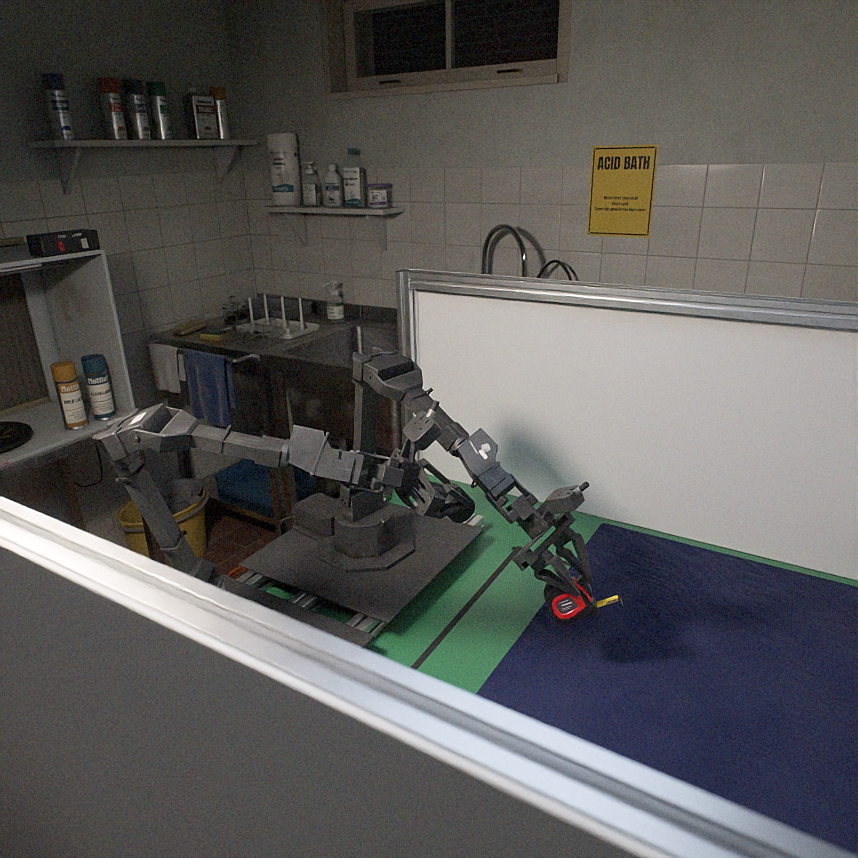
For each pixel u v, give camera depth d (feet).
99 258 6.509
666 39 6.575
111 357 6.946
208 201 9.566
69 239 6.184
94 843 2.131
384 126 8.503
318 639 1.374
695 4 6.357
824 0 5.854
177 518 8.843
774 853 0.945
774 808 3.039
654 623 4.233
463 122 7.938
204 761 1.546
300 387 8.059
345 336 9.117
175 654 1.452
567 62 7.119
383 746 1.171
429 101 8.077
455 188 8.266
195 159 9.261
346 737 1.220
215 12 9.109
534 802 1.021
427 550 4.795
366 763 1.214
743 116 6.445
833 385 4.282
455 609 4.417
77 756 1.959
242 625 1.462
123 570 1.660
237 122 9.733
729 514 4.906
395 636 4.186
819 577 4.634
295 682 1.264
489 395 5.643
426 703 1.229
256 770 1.433
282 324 9.132
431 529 5.059
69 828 2.212
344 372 7.428
